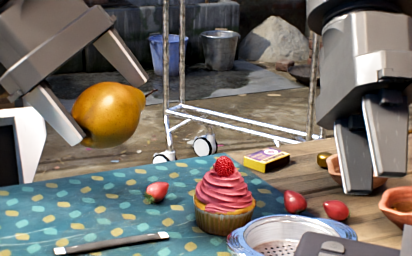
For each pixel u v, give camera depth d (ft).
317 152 2.939
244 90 14.083
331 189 2.571
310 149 2.975
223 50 15.543
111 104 1.889
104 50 2.055
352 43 1.559
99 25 1.930
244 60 16.989
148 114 12.382
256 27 17.781
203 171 2.702
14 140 3.014
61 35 1.847
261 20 19.210
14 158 3.026
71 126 1.846
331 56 1.703
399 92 1.516
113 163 9.966
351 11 1.643
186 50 16.285
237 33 15.920
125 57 2.017
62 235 2.155
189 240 2.136
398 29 1.568
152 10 15.575
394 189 2.299
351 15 1.578
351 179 1.674
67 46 1.849
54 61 1.812
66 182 2.573
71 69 15.332
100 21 1.936
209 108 12.815
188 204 2.397
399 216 2.131
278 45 17.046
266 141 11.024
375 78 1.473
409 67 1.477
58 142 10.824
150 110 12.629
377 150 1.492
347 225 2.257
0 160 3.001
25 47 1.785
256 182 2.601
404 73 1.459
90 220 2.262
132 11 15.368
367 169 1.688
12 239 2.124
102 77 14.985
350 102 1.606
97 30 1.921
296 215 2.107
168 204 2.394
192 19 16.096
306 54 17.226
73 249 2.026
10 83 1.808
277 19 17.591
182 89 9.811
